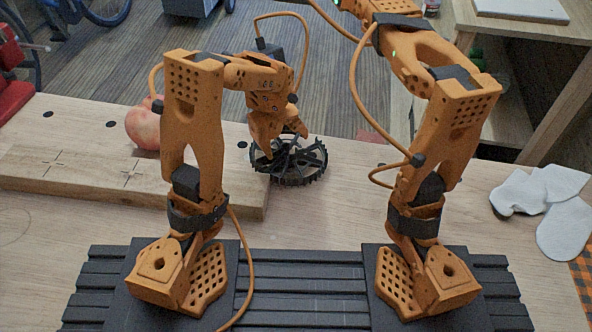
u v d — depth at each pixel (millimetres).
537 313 496
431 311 401
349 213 588
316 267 482
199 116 346
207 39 2529
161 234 551
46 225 554
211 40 2524
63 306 479
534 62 1470
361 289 466
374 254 491
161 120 369
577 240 567
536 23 968
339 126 2021
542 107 1360
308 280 471
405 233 427
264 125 527
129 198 567
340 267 491
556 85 1293
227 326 419
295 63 2387
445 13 1836
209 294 430
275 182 611
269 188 597
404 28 406
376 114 2097
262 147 569
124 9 2638
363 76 2324
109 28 2574
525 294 512
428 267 405
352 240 557
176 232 415
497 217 593
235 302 449
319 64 2389
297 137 670
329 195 609
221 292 444
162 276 384
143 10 2754
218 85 339
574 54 1220
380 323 434
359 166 652
